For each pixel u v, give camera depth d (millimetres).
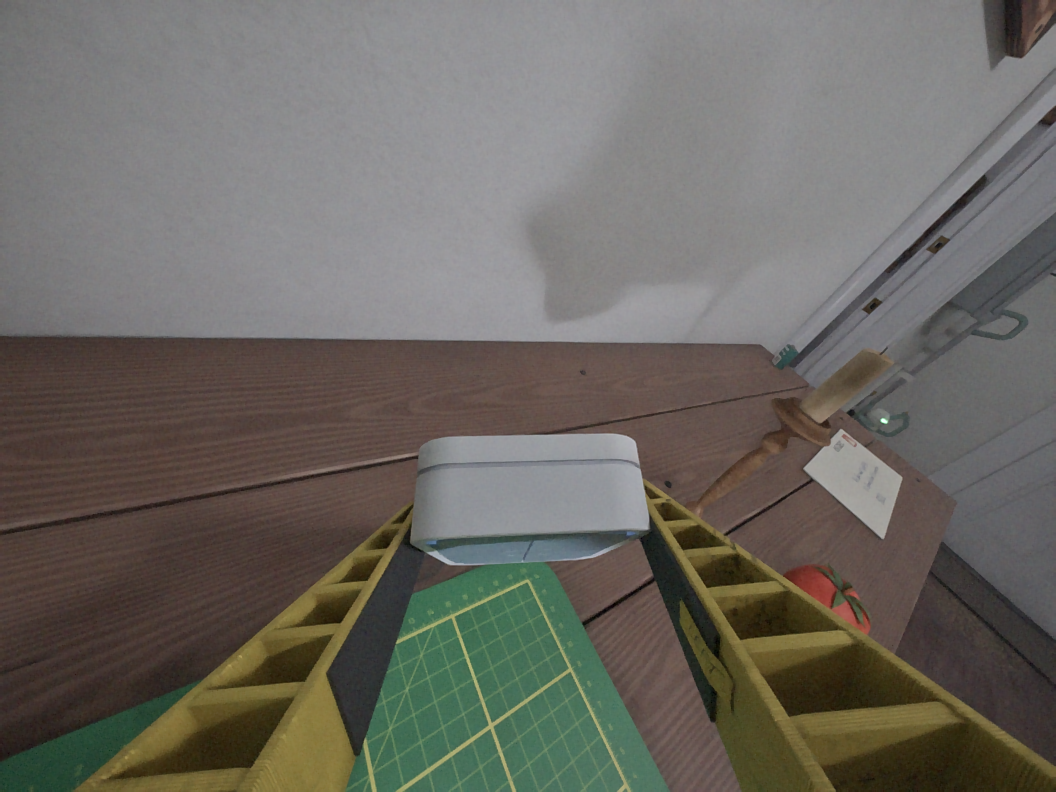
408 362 336
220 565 180
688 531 89
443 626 195
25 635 142
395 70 218
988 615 1921
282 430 242
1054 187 1199
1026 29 454
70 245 205
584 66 265
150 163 198
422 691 173
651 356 555
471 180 284
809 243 618
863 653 56
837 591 273
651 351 568
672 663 233
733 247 518
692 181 394
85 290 221
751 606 68
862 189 576
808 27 330
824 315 858
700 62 305
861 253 755
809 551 368
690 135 351
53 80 166
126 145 189
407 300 330
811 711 60
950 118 553
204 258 238
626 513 88
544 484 90
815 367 1725
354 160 240
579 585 246
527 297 397
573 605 235
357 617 71
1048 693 1672
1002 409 2076
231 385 250
